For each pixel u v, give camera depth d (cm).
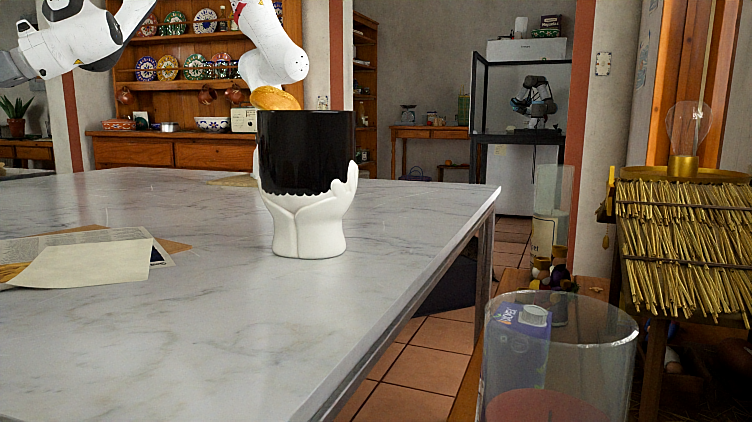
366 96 525.8
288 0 289.7
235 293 57.3
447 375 193.4
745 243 38.4
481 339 65.6
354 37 503.0
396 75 573.6
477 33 534.6
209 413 34.3
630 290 35.8
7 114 386.9
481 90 442.5
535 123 375.9
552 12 505.9
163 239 80.2
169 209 107.8
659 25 192.1
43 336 46.0
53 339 45.4
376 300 55.3
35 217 98.9
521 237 413.3
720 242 39.1
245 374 39.4
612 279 63.7
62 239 79.9
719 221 41.1
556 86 439.9
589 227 271.6
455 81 551.9
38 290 58.0
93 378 38.7
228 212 104.7
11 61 96.9
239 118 290.0
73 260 68.2
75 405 35.1
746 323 31.8
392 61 572.2
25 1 382.1
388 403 174.4
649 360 37.8
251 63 145.8
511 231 434.3
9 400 35.7
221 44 327.4
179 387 37.5
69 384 37.9
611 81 254.9
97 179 156.8
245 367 40.5
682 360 53.1
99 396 36.3
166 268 66.5
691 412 48.1
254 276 63.3
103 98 342.9
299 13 302.5
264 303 54.3
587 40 255.2
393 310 54.9
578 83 260.3
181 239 81.9
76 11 100.9
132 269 65.2
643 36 231.1
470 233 107.7
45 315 50.8
